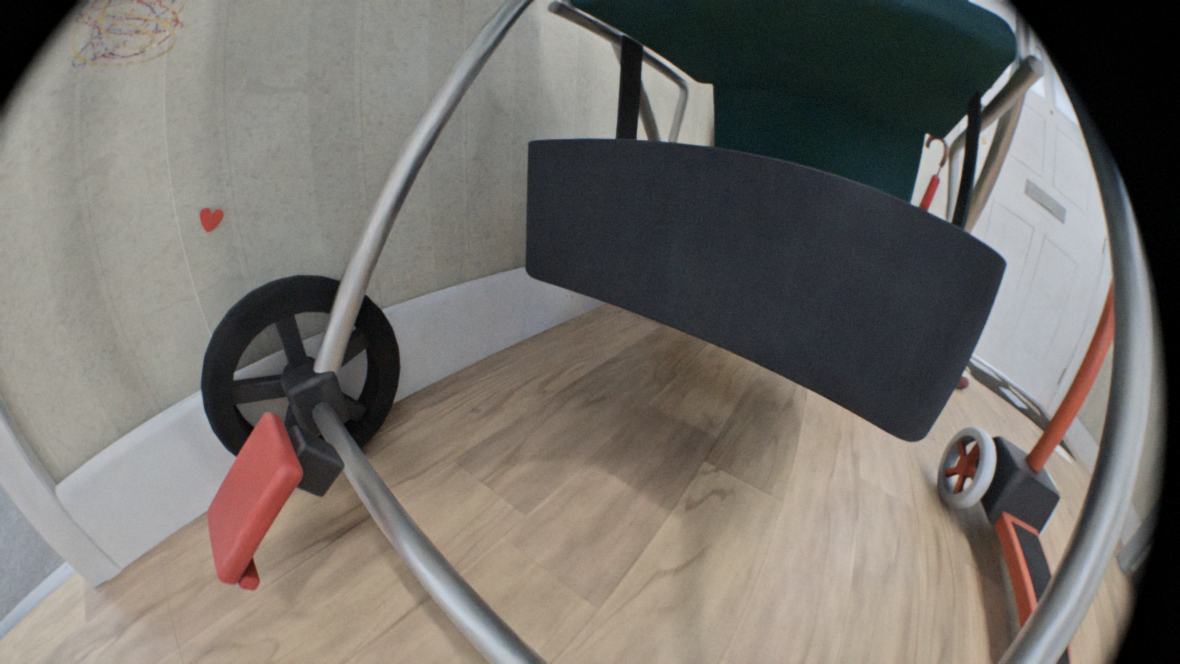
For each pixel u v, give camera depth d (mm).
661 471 354
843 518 295
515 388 465
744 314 183
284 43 142
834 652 187
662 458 370
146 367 187
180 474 233
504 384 472
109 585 160
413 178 221
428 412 419
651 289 220
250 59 130
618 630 225
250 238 225
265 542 255
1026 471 162
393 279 366
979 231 665
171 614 172
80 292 110
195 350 224
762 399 471
